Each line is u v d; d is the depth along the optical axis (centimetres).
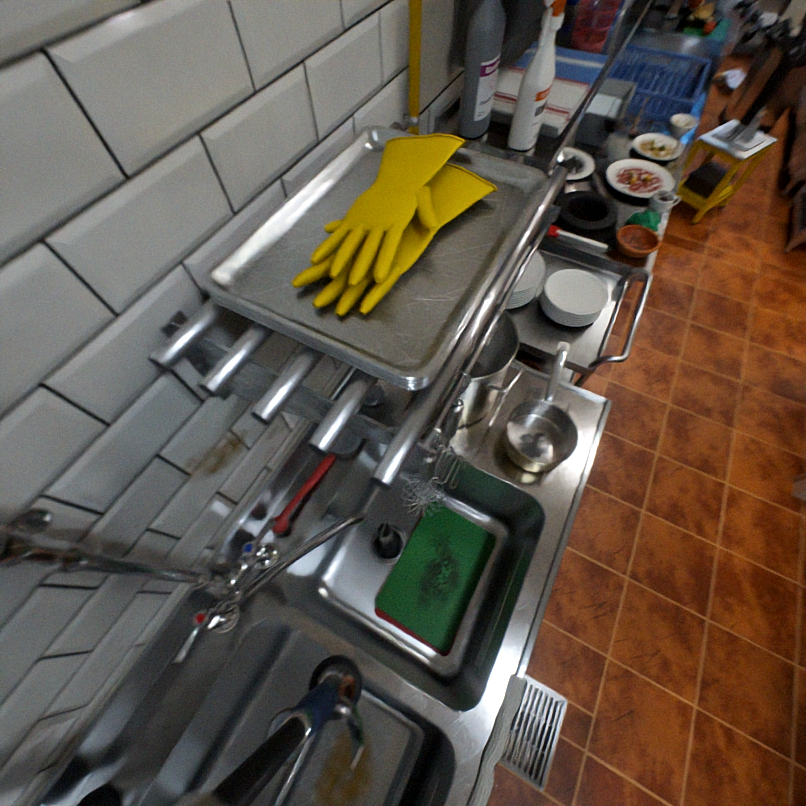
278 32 45.7
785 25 195.4
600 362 115.1
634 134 176.3
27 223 32.6
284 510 93.3
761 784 135.1
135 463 53.8
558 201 154.0
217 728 91.9
